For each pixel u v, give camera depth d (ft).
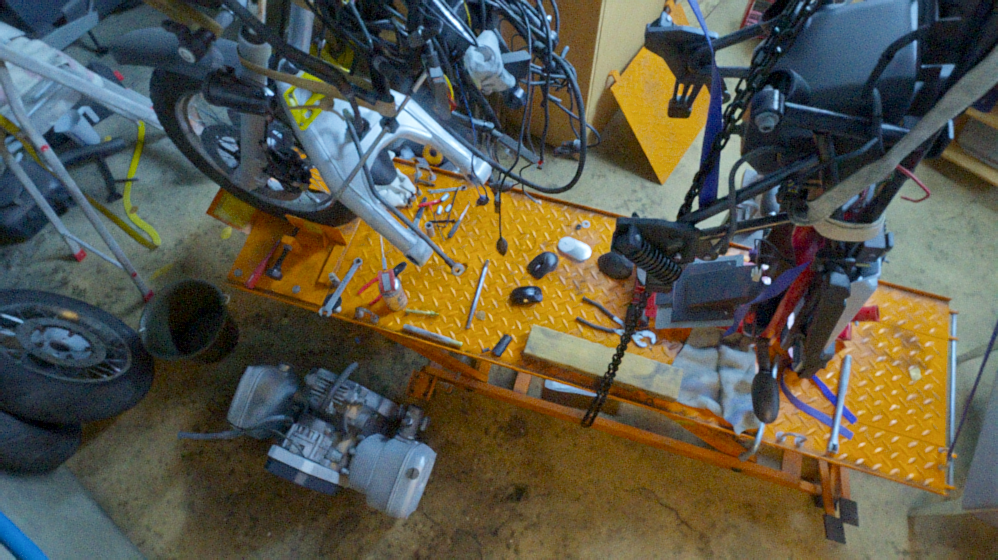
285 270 6.489
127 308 8.317
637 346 6.110
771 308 4.648
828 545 7.002
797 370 4.638
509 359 6.084
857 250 3.101
